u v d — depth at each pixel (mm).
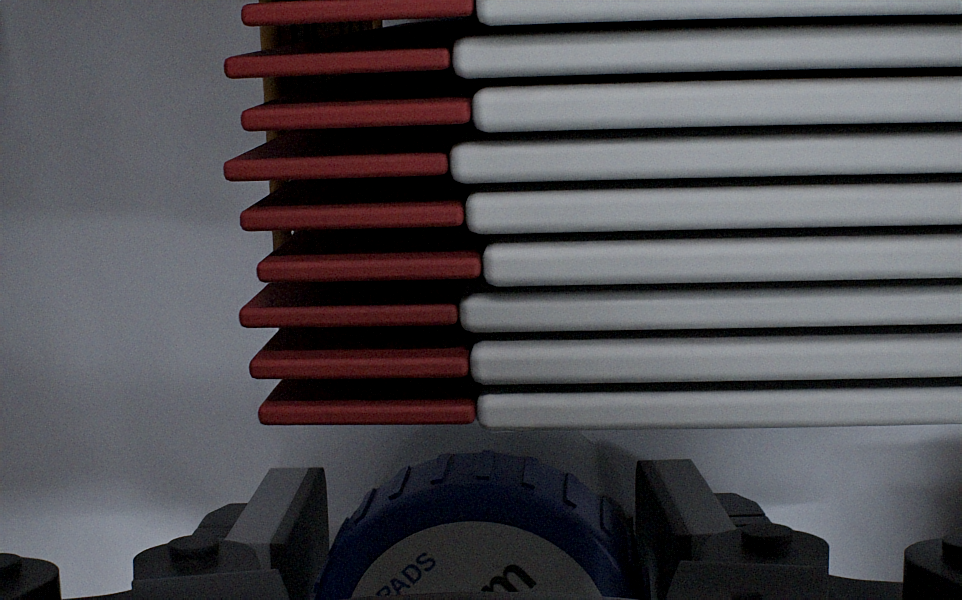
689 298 85
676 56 82
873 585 130
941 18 92
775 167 82
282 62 85
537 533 144
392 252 88
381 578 147
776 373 85
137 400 183
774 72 89
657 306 86
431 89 94
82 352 183
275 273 87
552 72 83
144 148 176
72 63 174
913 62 81
